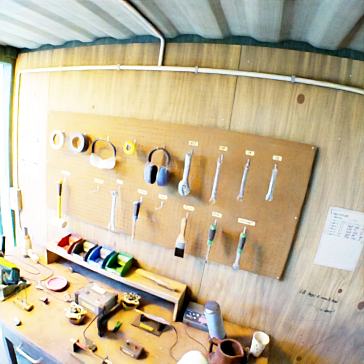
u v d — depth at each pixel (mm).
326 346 1102
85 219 1478
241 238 1091
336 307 1052
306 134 975
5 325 1014
